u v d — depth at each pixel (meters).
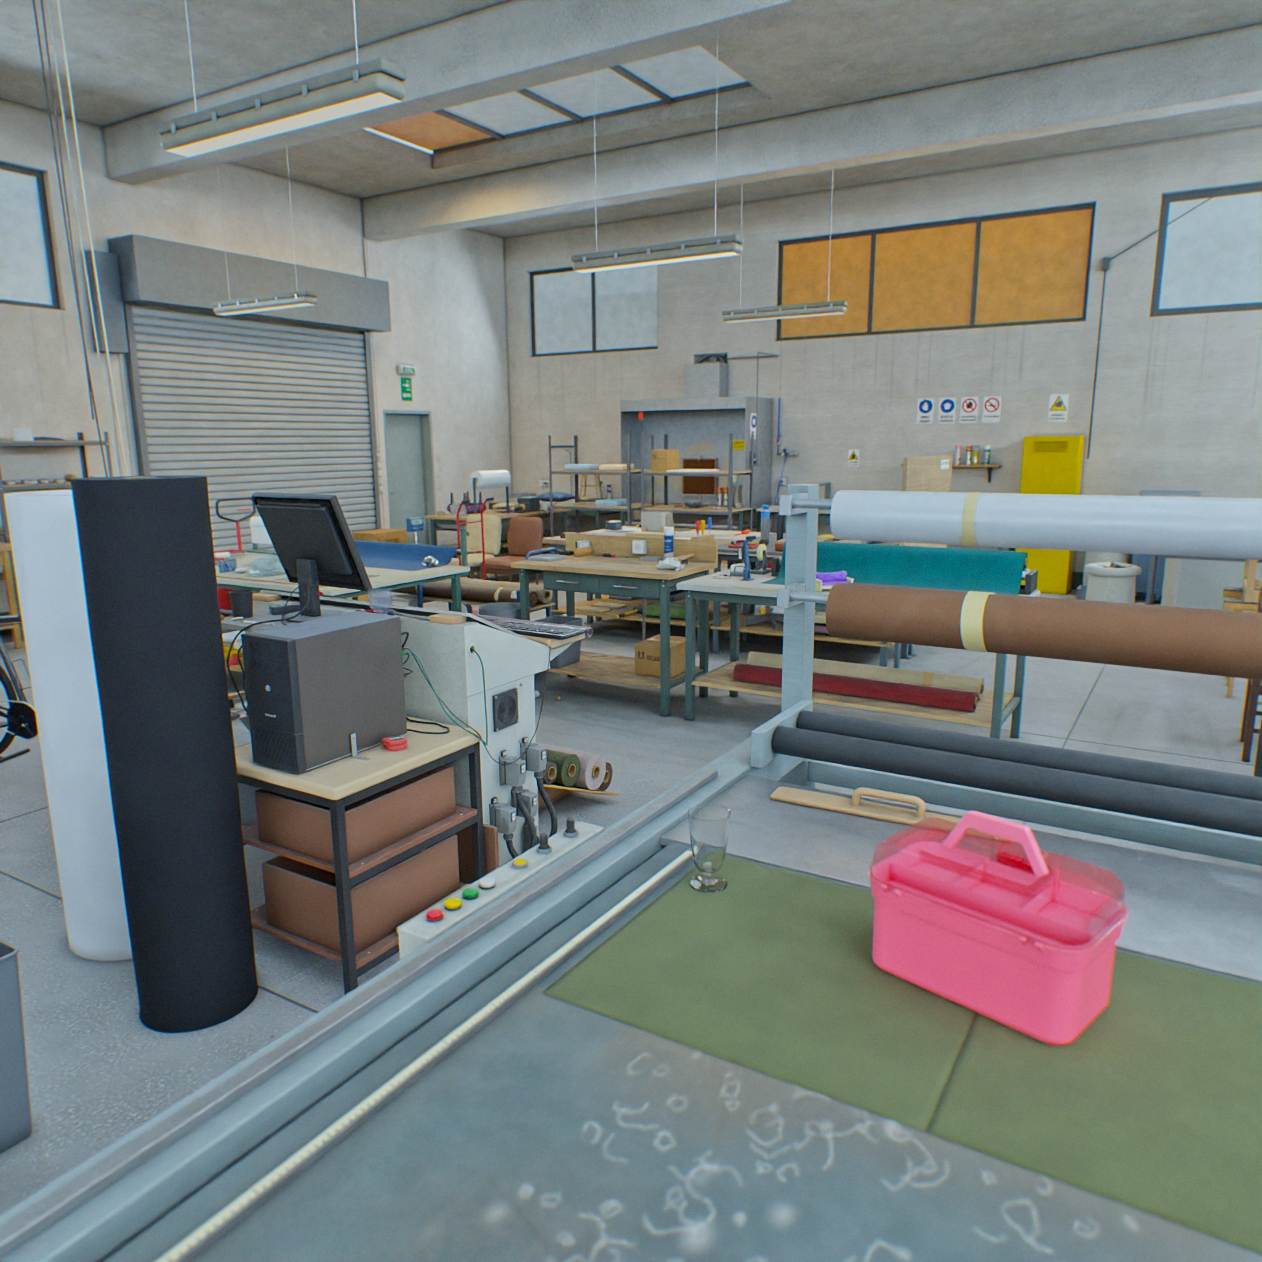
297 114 3.429
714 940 1.536
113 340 9.008
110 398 9.189
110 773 2.637
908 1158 1.069
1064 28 6.890
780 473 12.255
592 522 13.916
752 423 11.682
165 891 2.661
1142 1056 1.240
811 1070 1.218
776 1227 0.977
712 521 12.565
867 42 7.107
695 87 8.504
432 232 11.350
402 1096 1.177
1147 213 9.676
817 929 1.568
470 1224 0.984
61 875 3.142
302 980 3.015
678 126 8.973
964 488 11.100
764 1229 0.975
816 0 5.432
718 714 5.907
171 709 2.573
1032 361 10.479
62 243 8.671
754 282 11.970
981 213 10.475
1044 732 5.495
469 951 1.483
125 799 2.614
